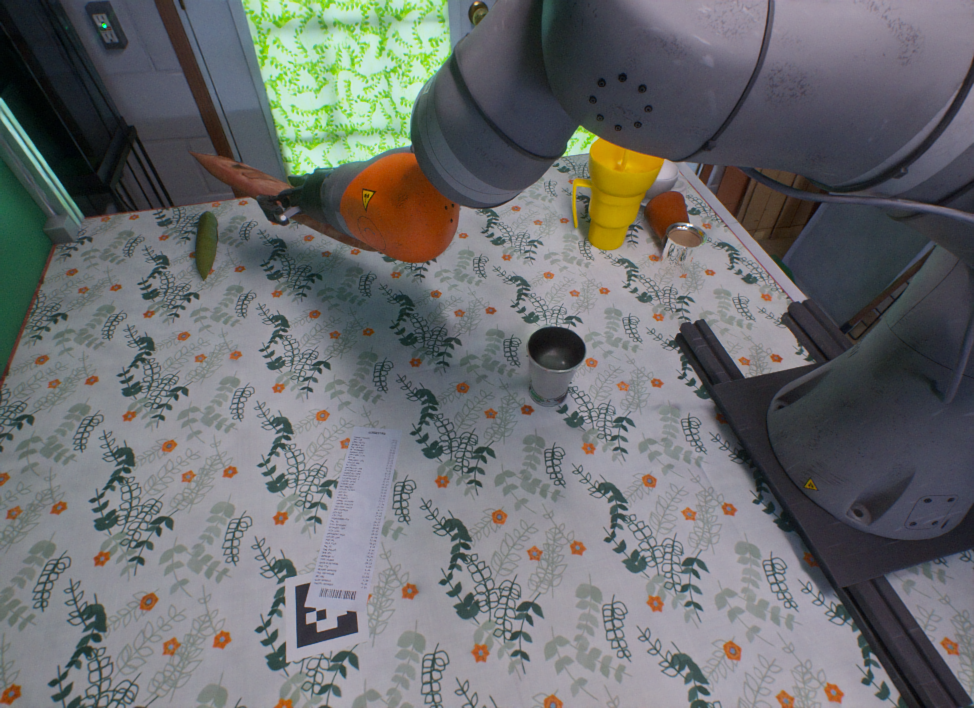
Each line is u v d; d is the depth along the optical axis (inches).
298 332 33.55
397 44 63.11
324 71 64.36
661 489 27.14
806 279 86.27
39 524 25.60
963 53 11.65
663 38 10.76
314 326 33.89
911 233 69.39
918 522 22.94
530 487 27.12
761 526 25.99
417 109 19.12
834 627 23.18
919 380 20.02
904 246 70.42
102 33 55.62
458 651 22.40
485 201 20.24
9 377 31.07
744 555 25.09
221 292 35.72
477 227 40.49
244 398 30.34
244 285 36.18
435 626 22.99
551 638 22.76
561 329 28.74
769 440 26.92
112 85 61.01
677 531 25.77
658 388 31.15
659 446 28.72
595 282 36.80
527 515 26.18
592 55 11.52
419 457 28.11
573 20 11.51
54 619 22.98
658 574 24.49
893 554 23.37
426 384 31.12
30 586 23.82
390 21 61.08
